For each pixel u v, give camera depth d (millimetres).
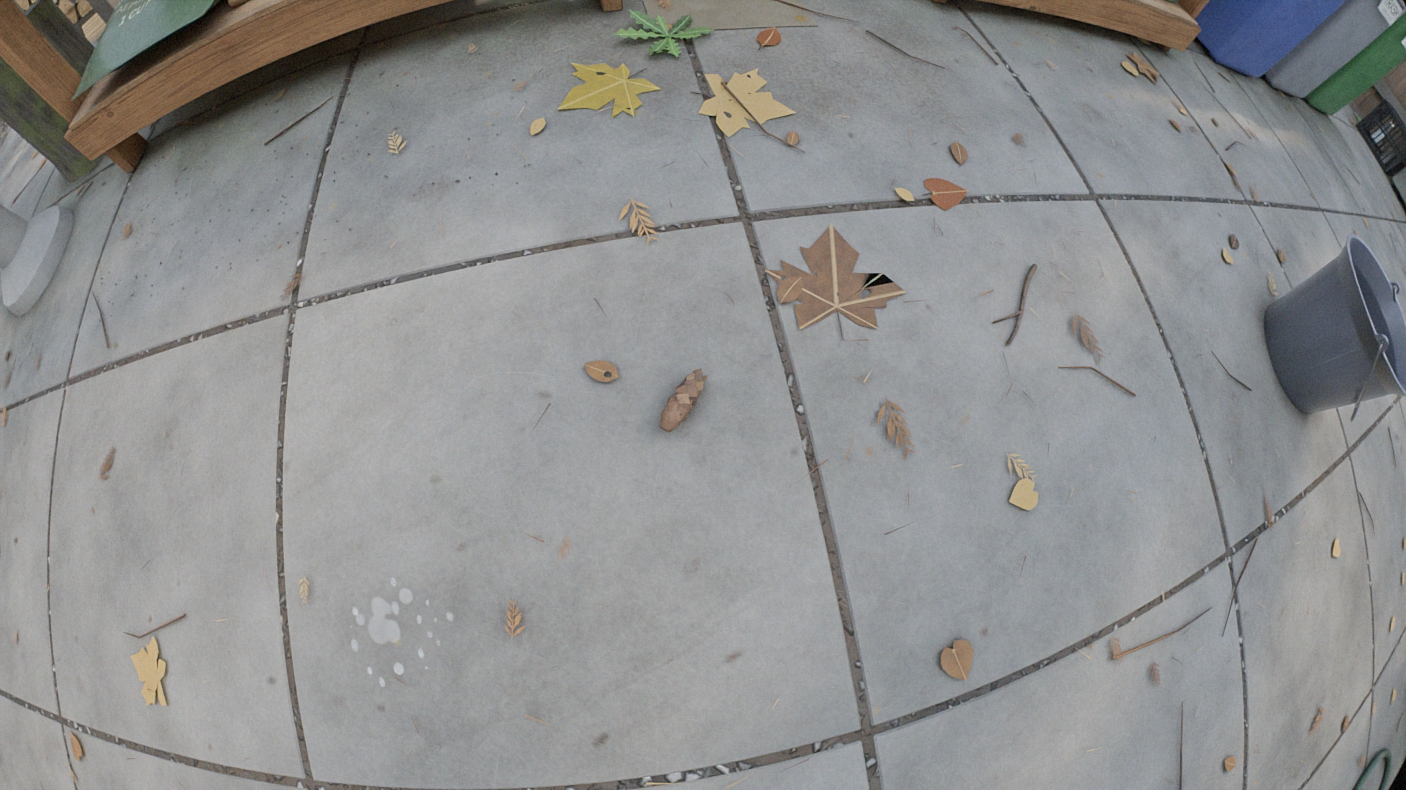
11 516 427
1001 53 745
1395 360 349
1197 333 557
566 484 488
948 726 406
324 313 550
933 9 782
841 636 440
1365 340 342
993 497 483
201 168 652
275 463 488
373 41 743
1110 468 491
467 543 466
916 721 411
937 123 662
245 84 730
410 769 387
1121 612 434
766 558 466
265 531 460
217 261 581
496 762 395
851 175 619
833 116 657
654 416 511
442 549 464
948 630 439
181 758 356
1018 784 378
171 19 444
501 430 505
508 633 439
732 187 611
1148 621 428
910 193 606
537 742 404
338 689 409
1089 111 707
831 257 572
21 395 504
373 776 380
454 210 597
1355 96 764
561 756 400
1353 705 317
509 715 412
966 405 517
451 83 684
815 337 541
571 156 625
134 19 427
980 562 461
